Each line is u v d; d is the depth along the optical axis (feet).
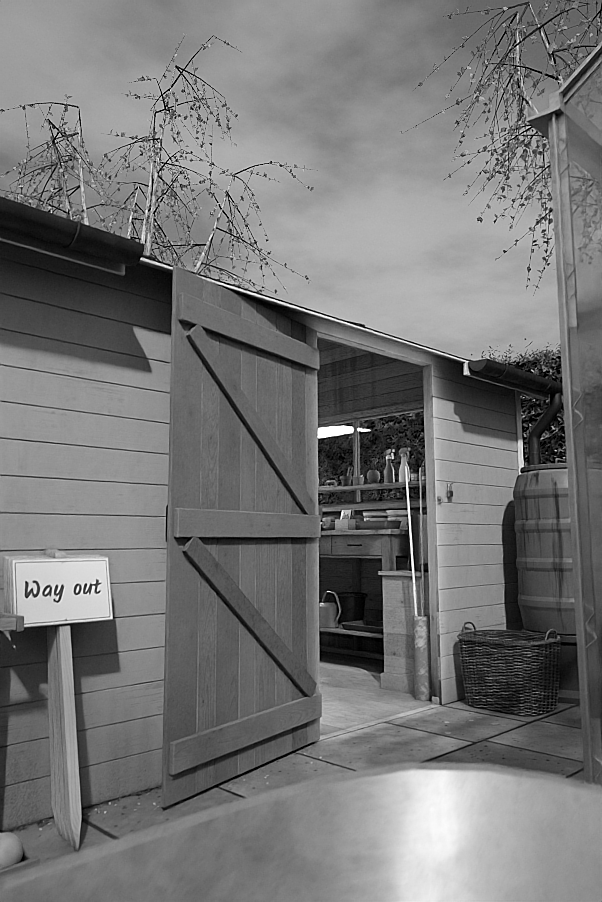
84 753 7.190
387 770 2.336
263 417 8.902
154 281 8.369
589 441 14.829
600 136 4.262
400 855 2.174
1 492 6.866
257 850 1.985
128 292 8.109
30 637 6.923
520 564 12.484
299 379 9.670
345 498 19.514
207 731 7.519
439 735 9.714
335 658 16.148
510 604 13.323
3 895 1.550
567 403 3.751
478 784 2.308
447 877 2.126
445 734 9.767
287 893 1.972
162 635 7.968
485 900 2.062
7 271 7.126
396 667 12.762
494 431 13.544
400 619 12.796
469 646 11.393
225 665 7.928
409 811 2.265
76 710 7.176
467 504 12.629
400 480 15.621
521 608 12.486
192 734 7.406
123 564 7.712
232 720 7.954
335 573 17.382
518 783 2.265
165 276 8.488
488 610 12.766
